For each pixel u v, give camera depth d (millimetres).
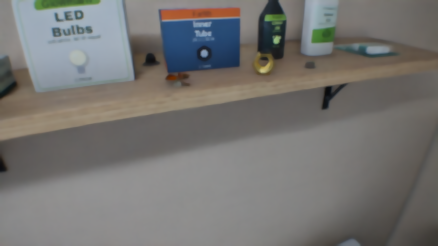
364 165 965
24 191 518
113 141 550
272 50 409
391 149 997
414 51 508
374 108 839
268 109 671
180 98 287
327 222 1046
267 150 734
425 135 1071
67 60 292
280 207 874
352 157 910
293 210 911
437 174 1116
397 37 741
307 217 968
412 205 1268
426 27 776
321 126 776
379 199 1149
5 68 300
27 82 339
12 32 394
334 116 779
